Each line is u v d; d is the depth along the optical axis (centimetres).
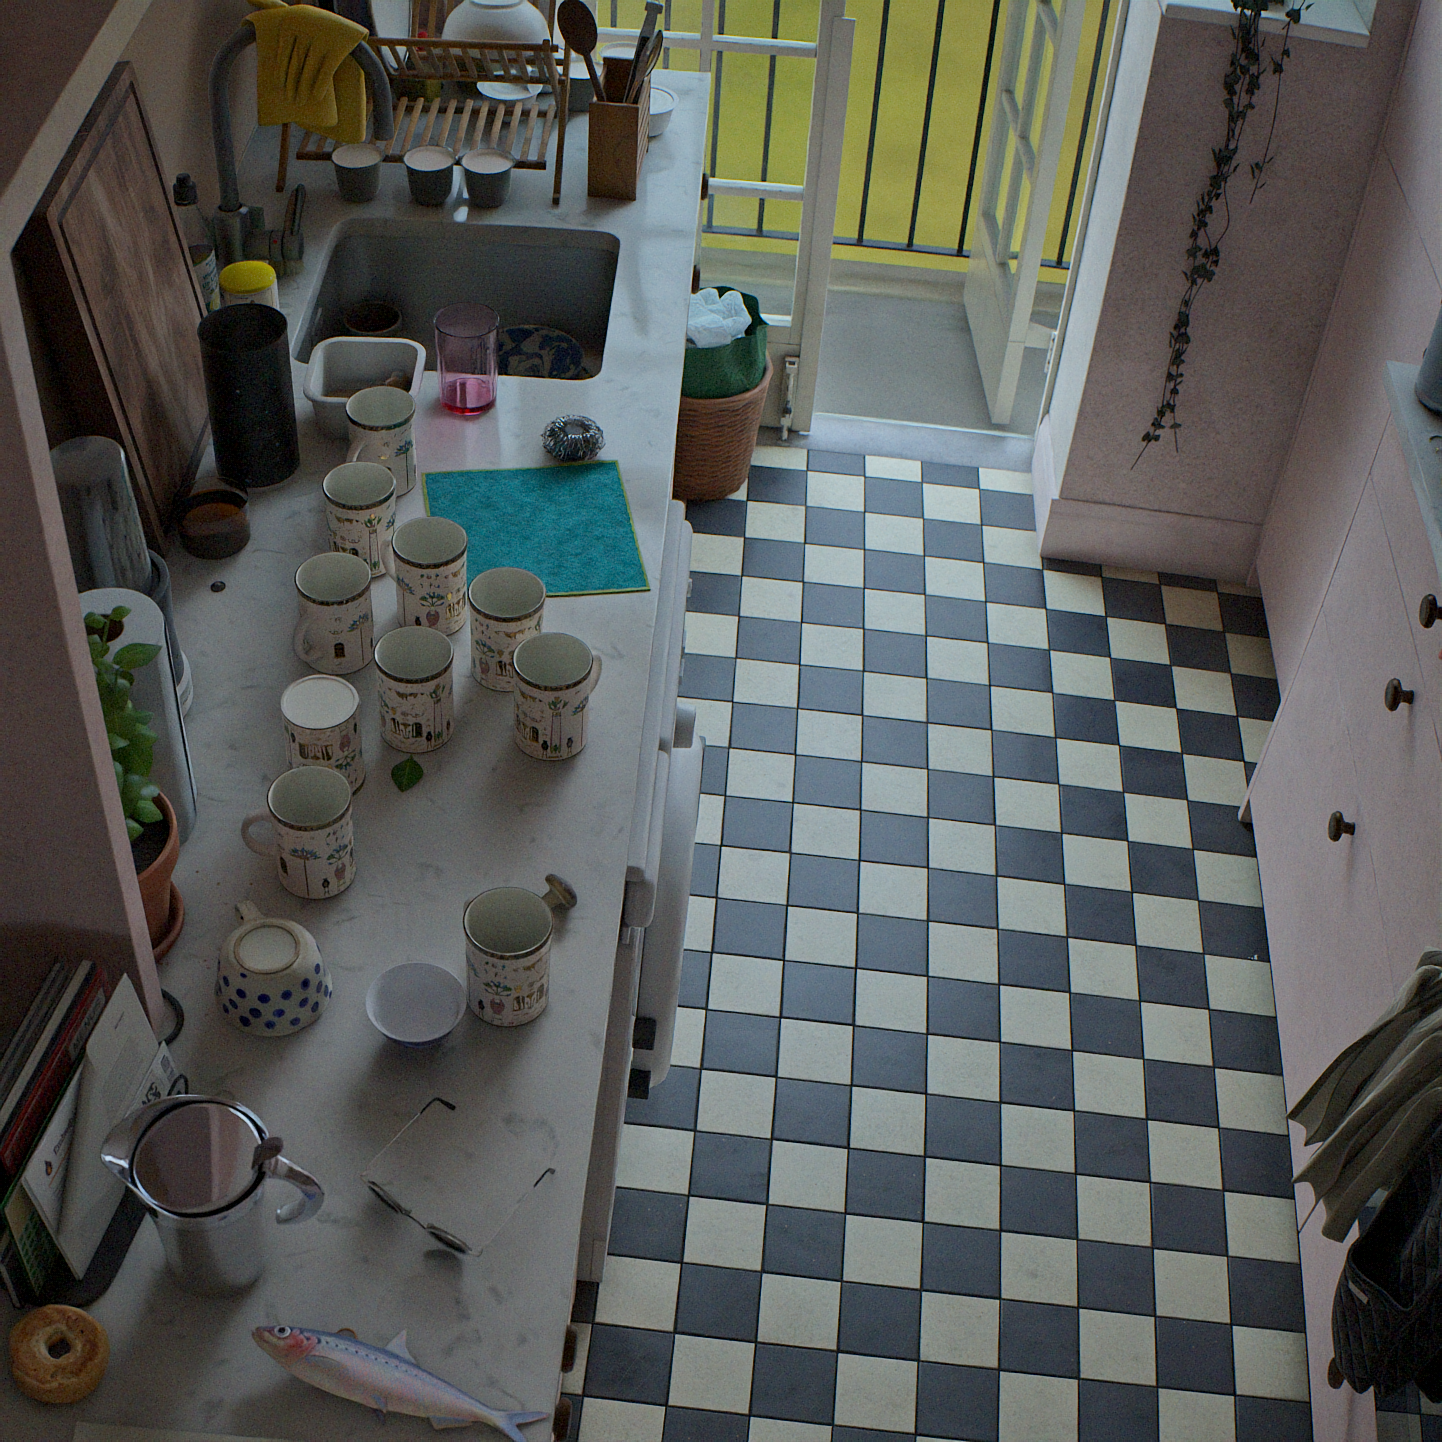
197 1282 170.4
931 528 356.5
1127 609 342.0
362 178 265.1
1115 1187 275.8
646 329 247.9
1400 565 239.5
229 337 225.6
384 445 224.3
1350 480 285.2
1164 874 307.2
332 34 224.3
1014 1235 272.7
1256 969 295.6
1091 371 317.8
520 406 239.7
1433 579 227.1
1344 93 265.0
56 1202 167.7
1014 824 314.8
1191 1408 255.8
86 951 178.1
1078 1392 258.7
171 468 226.6
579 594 219.3
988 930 303.0
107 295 205.9
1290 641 315.1
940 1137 282.6
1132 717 326.9
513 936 187.0
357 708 196.8
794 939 304.3
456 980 184.4
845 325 394.4
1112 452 330.2
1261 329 302.9
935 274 402.3
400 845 200.1
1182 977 295.7
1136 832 312.4
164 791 194.6
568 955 191.0
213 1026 189.0
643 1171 282.8
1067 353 337.9
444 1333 169.2
